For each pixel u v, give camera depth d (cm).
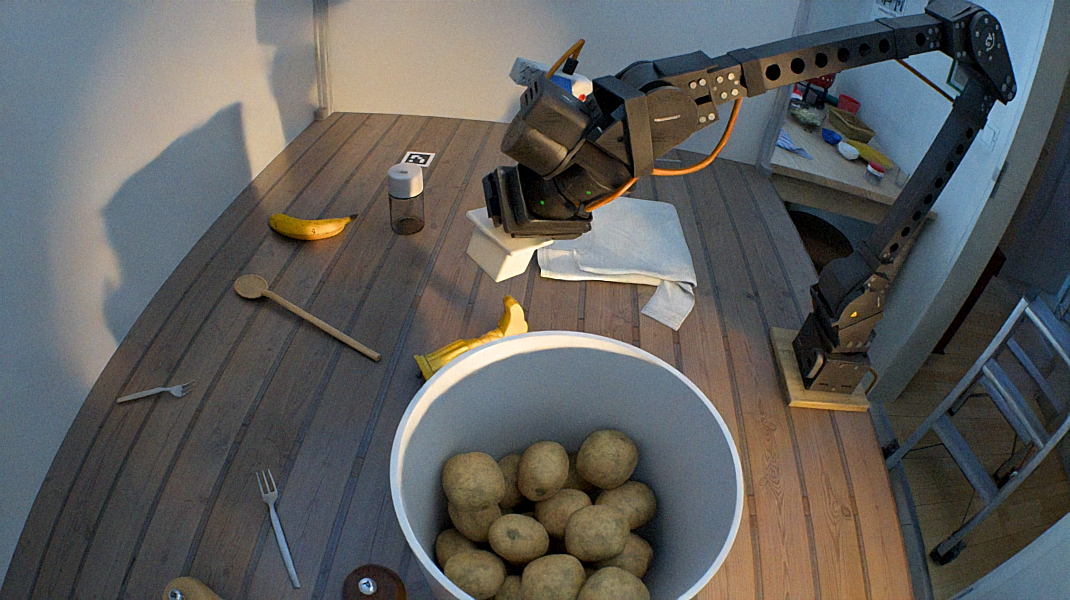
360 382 63.8
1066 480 133.6
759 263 91.4
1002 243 259.0
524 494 40.1
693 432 35.9
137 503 45.1
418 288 77.6
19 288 38.5
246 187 95.6
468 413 39.4
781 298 84.5
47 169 40.5
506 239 57.7
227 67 77.6
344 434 57.9
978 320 217.5
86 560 37.1
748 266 90.2
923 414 165.2
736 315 80.0
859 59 37.6
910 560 119.1
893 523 52.6
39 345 43.1
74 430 49.2
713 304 81.4
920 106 140.4
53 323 46.0
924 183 47.9
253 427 56.5
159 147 64.7
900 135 155.8
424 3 104.4
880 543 50.6
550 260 84.6
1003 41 30.7
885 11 153.1
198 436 53.9
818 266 157.1
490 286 79.4
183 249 77.3
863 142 164.3
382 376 64.9
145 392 55.8
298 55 103.3
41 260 42.4
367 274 78.9
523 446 46.5
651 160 42.3
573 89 53.6
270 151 102.6
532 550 36.5
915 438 130.4
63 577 34.0
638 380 38.5
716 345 74.6
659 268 84.5
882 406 167.2
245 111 88.4
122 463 48.2
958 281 127.5
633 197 103.2
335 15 106.5
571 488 43.1
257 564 44.1
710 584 47.9
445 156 108.9
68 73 39.2
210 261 77.8
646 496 40.3
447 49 112.4
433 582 26.2
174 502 46.7
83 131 45.9
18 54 28.8
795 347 72.9
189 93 68.7
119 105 52.1
